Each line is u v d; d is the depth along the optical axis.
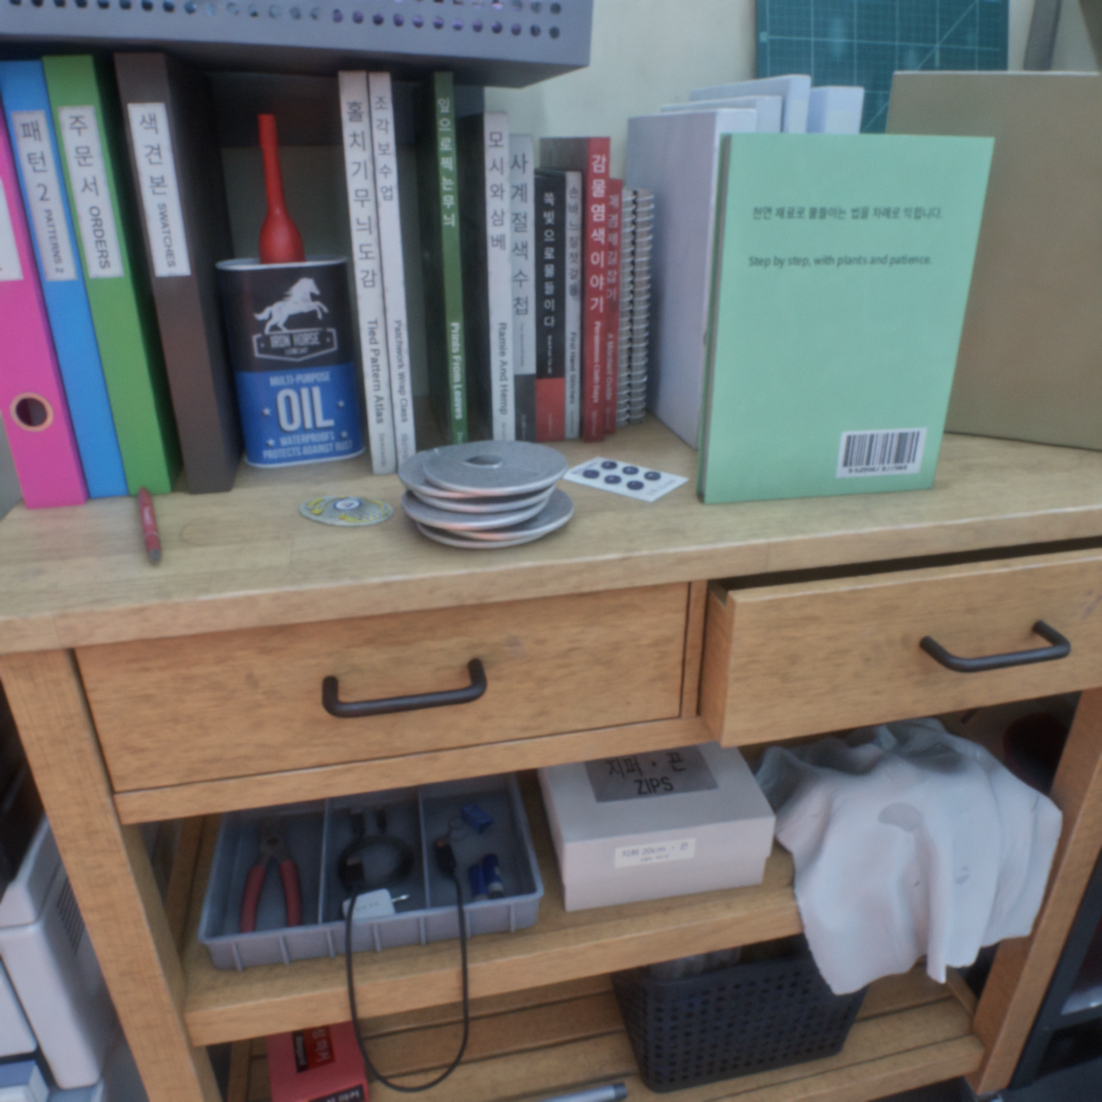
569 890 0.797
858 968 0.846
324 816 0.870
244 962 0.745
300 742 0.611
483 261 0.706
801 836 0.856
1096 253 0.712
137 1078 0.925
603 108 0.881
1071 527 0.659
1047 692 0.694
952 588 0.624
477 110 0.849
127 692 0.566
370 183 0.625
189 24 0.522
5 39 0.532
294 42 0.538
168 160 0.580
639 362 0.819
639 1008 0.931
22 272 0.588
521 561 0.572
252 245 0.863
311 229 0.869
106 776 0.589
